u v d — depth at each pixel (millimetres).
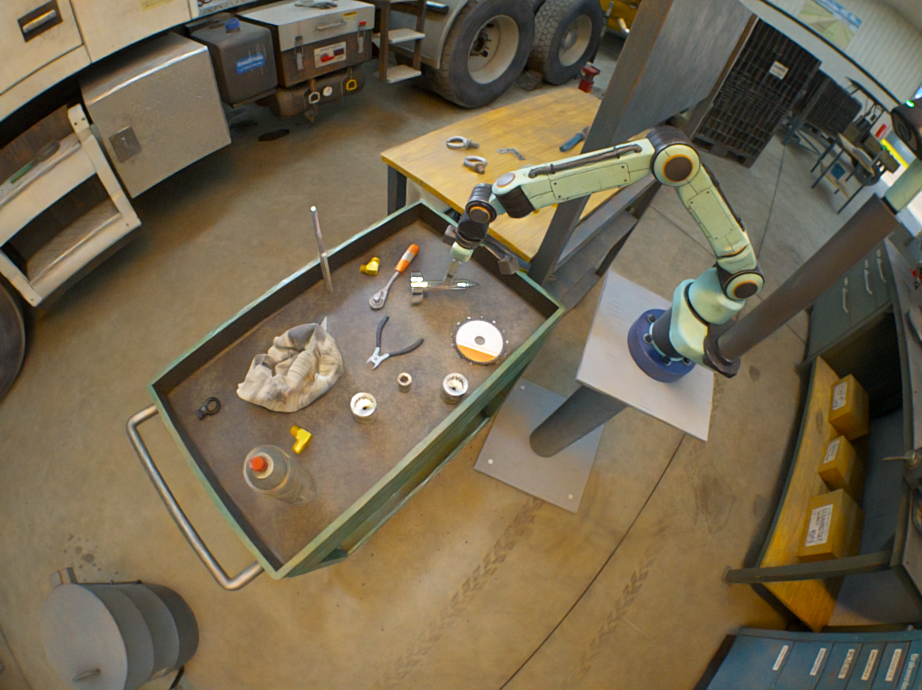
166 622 802
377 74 2012
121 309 1515
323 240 1876
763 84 2435
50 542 927
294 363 647
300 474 495
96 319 1462
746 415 1717
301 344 682
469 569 1242
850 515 1048
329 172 2154
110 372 1355
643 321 788
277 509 560
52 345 1342
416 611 1144
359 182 2133
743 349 537
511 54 2545
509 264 599
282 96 1720
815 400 1570
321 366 664
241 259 1754
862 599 914
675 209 2509
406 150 933
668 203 2531
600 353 785
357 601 1132
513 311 816
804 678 614
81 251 1181
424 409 684
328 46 1600
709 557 1333
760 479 1543
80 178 993
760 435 1669
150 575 1010
